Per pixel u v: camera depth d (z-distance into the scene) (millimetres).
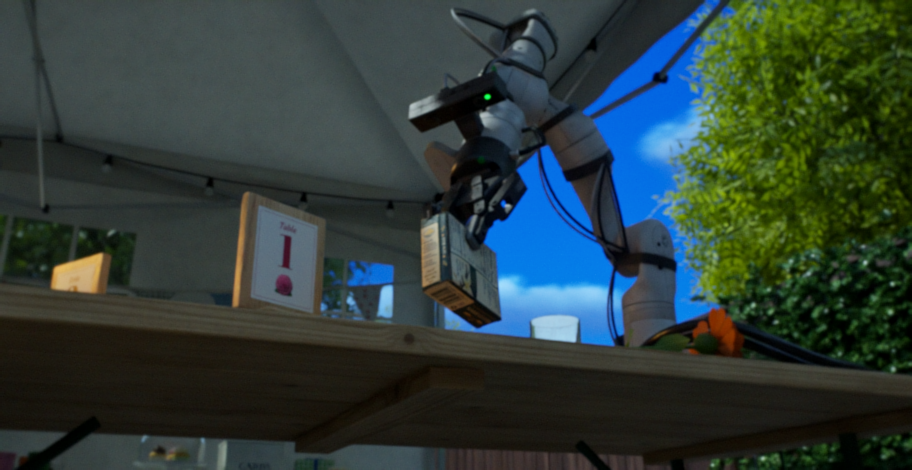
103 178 3850
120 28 3370
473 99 923
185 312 660
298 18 3478
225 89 3705
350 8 3377
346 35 3546
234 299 745
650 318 1315
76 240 3720
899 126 6833
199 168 4056
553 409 1036
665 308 1324
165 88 3651
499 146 946
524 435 1281
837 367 951
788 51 7852
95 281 930
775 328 3822
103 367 773
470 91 921
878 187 6817
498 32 1362
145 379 830
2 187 3650
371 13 3351
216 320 668
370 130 4045
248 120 3879
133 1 3286
